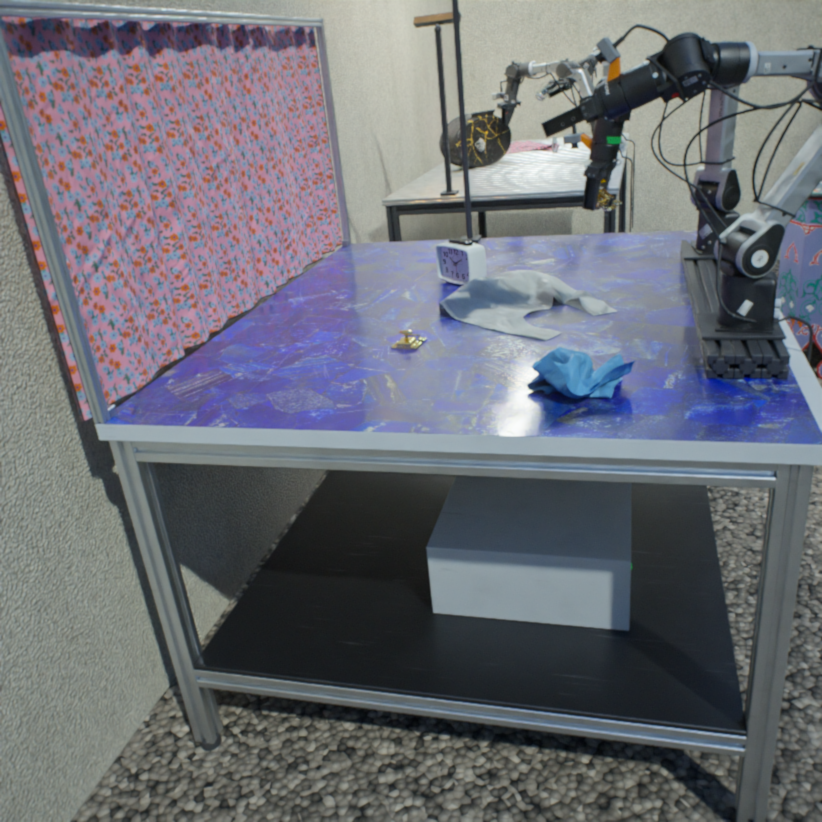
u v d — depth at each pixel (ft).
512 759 5.038
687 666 4.588
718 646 4.713
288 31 6.712
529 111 15.073
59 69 4.036
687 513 6.048
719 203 5.558
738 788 4.413
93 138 4.310
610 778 4.839
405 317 5.546
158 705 5.779
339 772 5.074
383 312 5.708
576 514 5.210
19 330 4.413
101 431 4.312
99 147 4.378
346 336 5.280
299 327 5.568
